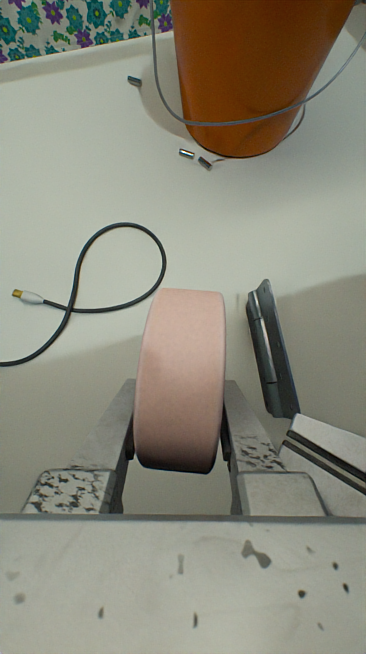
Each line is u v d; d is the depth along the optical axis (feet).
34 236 1.181
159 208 1.232
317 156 1.332
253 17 0.785
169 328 0.237
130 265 1.144
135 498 0.890
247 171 1.301
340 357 1.037
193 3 0.828
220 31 0.844
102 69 1.501
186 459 0.238
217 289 1.116
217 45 0.884
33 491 0.178
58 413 0.966
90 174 1.285
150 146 1.341
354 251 1.176
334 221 1.221
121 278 1.126
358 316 1.087
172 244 1.177
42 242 1.173
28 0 1.326
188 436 0.223
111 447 0.220
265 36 0.825
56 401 0.978
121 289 1.111
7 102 1.418
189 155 1.295
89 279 1.123
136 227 1.185
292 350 1.043
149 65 1.515
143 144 1.344
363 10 1.679
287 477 0.190
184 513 0.879
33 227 1.195
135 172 1.292
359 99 1.451
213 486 0.903
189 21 0.884
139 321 1.071
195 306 0.258
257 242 1.184
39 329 1.057
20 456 0.924
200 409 0.217
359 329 1.071
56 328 1.059
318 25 0.825
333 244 1.185
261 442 0.228
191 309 0.254
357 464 0.240
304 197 1.258
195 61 0.981
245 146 1.243
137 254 1.160
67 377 1.004
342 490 0.235
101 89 1.455
